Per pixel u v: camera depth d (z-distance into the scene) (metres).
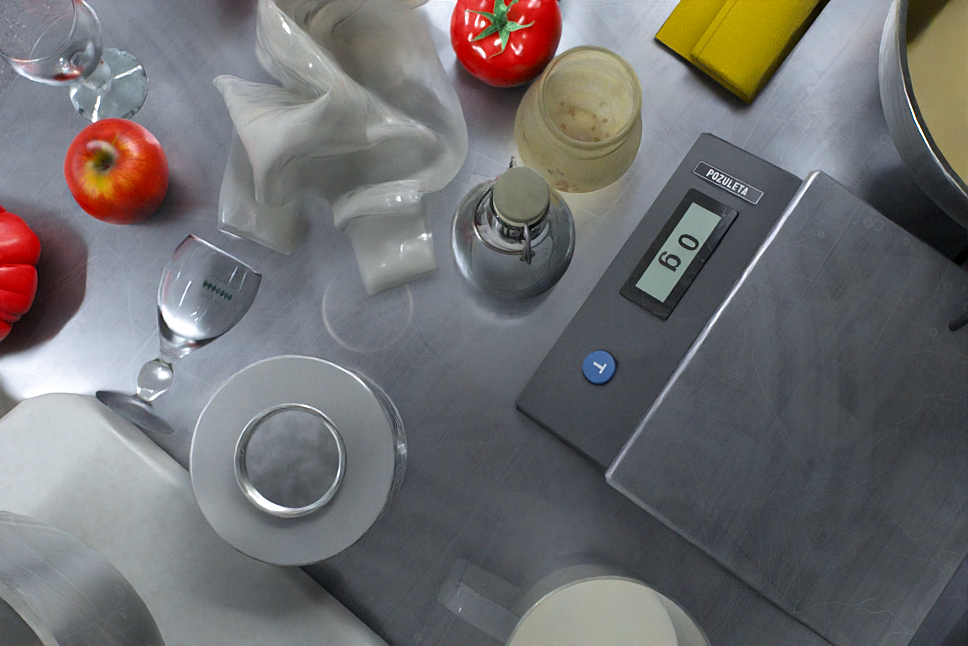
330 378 0.563
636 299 0.625
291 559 0.554
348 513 0.556
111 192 0.608
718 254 0.620
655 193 0.668
